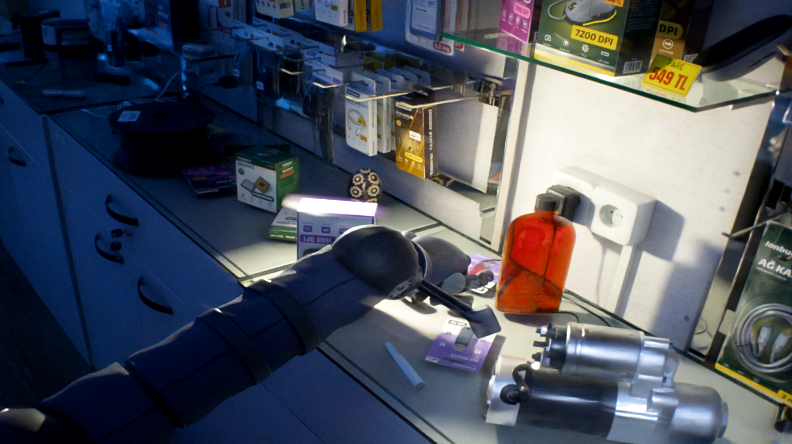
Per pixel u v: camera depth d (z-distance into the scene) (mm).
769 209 933
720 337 1044
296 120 1781
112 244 1596
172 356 541
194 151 1577
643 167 1075
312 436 1156
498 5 1194
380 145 1330
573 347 818
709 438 830
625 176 1104
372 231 627
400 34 1400
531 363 892
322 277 592
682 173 1027
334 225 1037
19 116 2073
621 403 840
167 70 2292
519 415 863
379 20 1305
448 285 760
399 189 1547
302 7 1465
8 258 2966
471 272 1221
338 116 1640
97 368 2294
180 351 543
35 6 3343
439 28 1138
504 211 1312
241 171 1403
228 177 1510
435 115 1242
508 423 874
